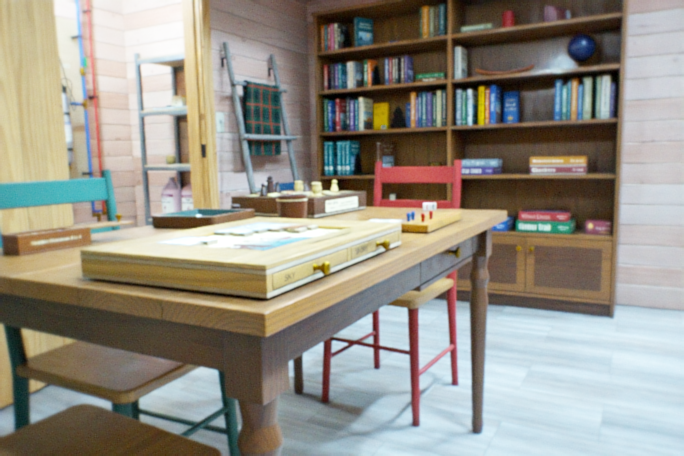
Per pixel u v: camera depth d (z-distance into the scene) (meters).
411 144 3.837
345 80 3.795
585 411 1.974
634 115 3.178
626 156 3.223
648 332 2.821
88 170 4.026
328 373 2.075
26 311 0.983
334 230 1.066
